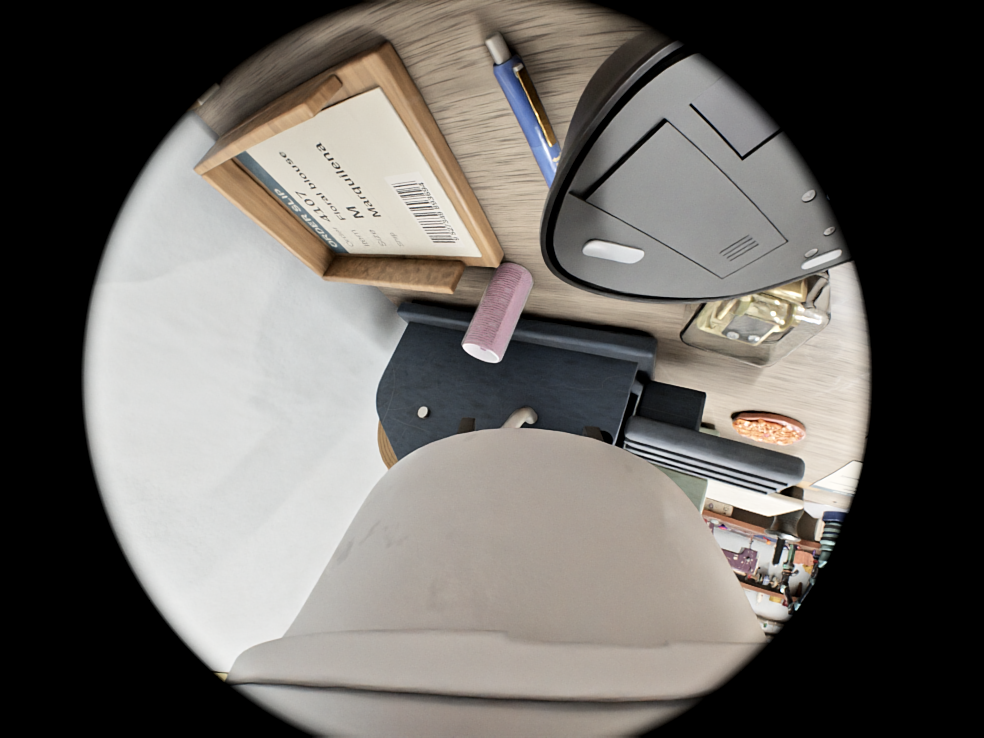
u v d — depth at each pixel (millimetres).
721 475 219
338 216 228
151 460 231
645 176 59
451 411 289
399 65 120
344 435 393
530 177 156
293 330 314
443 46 111
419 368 323
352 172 179
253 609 328
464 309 323
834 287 131
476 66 115
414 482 58
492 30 100
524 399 266
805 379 202
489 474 54
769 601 1990
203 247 234
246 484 303
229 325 265
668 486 59
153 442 231
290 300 305
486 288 271
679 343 232
